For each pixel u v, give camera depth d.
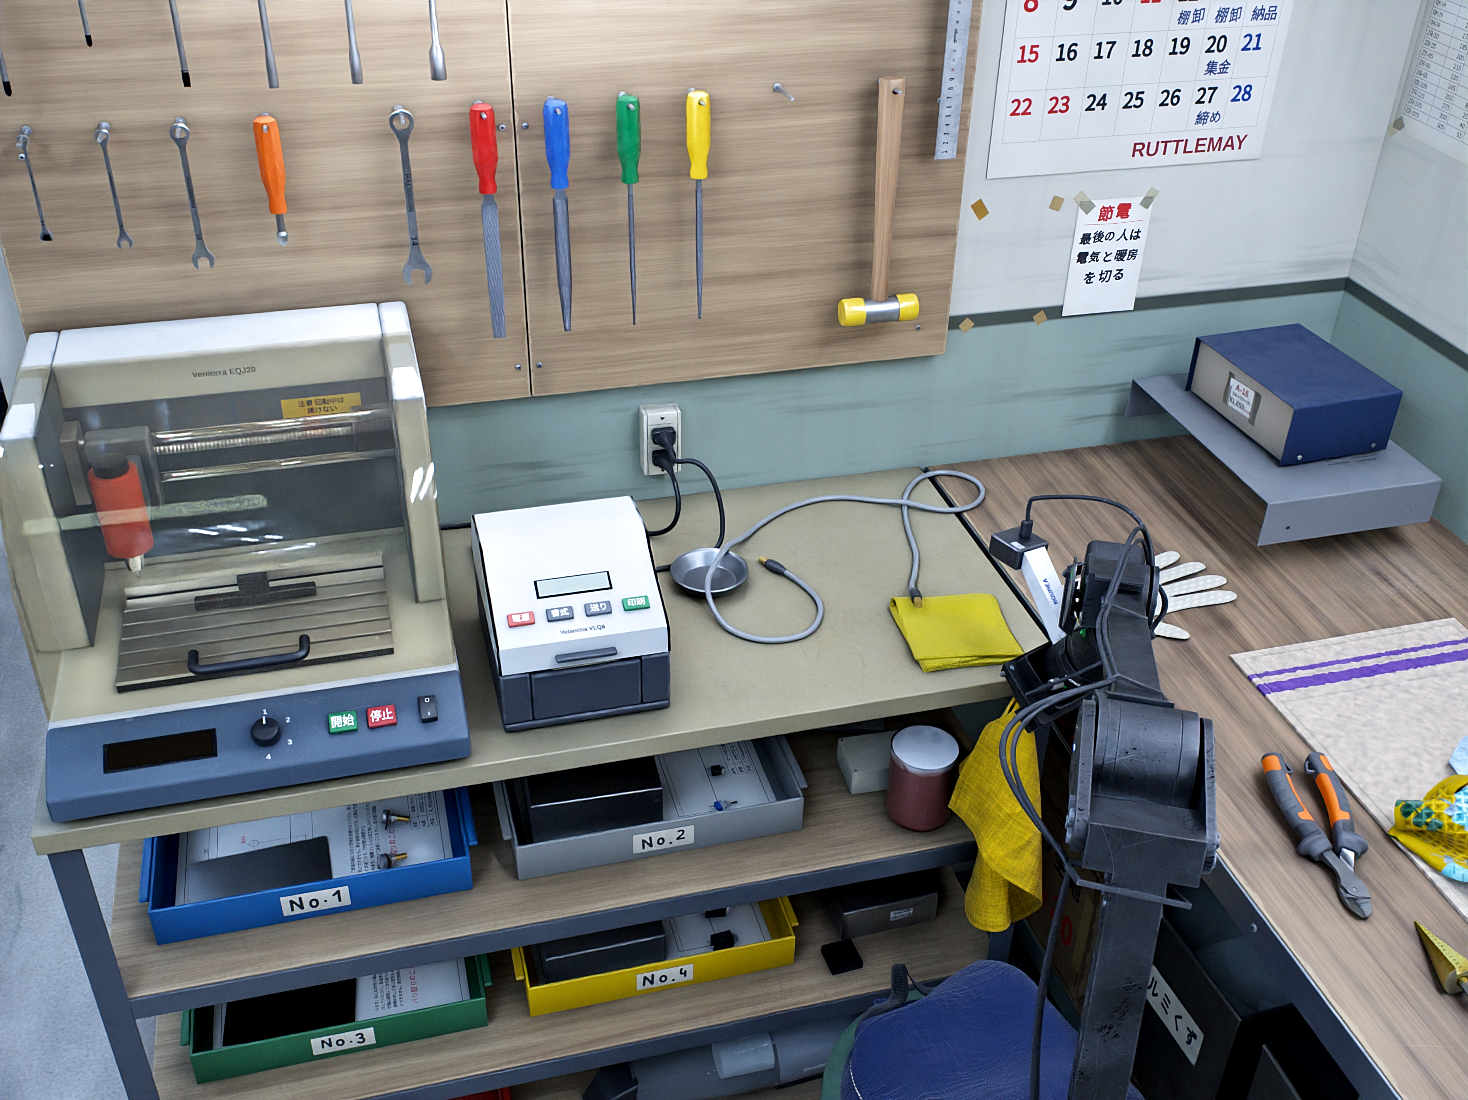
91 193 1.449
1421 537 1.802
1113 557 1.405
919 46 1.593
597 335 1.677
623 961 1.800
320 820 1.693
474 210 1.561
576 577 1.457
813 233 1.680
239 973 1.511
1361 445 1.737
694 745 1.482
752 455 1.850
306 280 1.553
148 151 1.442
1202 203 1.825
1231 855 1.340
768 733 1.500
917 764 1.645
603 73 1.518
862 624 1.627
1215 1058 1.747
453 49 1.466
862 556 1.741
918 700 1.531
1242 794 1.408
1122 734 0.929
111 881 2.438
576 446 1.776
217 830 1.676
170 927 1.530
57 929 2.349
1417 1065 1.152
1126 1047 0.900
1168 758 0.920
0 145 1.404
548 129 1.496
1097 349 1.903
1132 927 0.879
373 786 1.401
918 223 1.708
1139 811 0.889
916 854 1.676
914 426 1.892
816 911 1.903
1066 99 1.696
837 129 1.619
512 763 1.431
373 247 1.553
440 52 1.419
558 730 1.466
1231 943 2.012
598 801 1.651
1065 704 1.451
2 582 3.149
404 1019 1.698
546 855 1.617
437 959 1.564
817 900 1.919
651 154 1.579
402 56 1.457
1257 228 1.867
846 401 1.844
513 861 1.651
